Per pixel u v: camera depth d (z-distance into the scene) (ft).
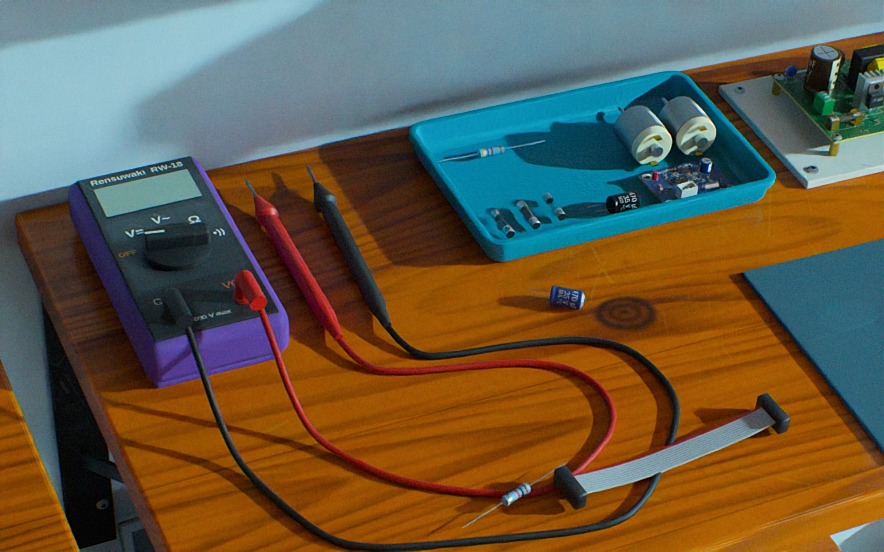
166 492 2.966
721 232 3.544
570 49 3.751
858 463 3.149
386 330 3.254
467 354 3.239
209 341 3.089
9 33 3.173
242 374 3.166
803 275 3.459
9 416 3.049
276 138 3.573
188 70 3.387
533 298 3.365
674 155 3.688
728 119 3.801
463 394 3.180
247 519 2.942
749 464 3.125
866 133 3.715
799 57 3.984
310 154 3.600
